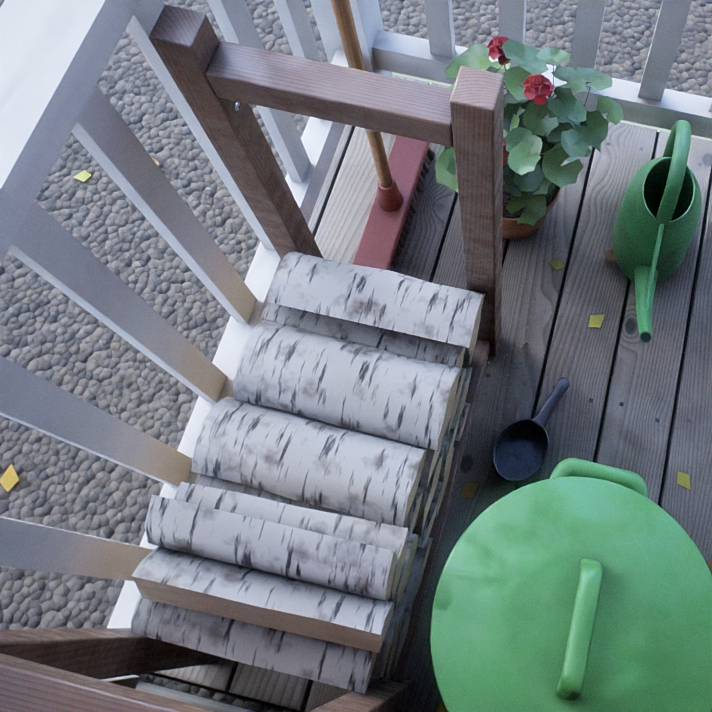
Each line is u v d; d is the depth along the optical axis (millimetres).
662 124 1648
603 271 1663
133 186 962
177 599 1025
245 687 1350
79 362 1563
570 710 964
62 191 1707
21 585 1406
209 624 1047
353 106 875
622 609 1007
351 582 1012
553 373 1576
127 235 1671
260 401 1201
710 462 1516
